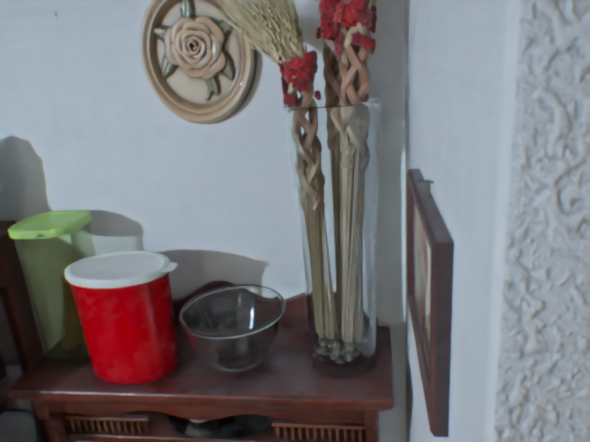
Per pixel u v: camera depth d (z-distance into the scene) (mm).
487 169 232
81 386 756
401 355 881
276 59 636
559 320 225
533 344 231
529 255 218
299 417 735
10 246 871
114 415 828
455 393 341
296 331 865
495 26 211
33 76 805
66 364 816
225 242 855
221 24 732
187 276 885
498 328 232
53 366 813
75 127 824
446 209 360
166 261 741
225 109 764
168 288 743
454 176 322
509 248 219
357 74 614
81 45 779
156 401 730
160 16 741
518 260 219
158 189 840
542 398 239
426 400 404
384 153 772
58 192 866
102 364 749
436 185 411
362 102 637
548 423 243
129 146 822
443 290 340
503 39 199
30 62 798
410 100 640
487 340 241
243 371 764
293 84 628
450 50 325
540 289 222
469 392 290
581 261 216
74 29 773
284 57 637
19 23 781
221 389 725
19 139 843
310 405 697
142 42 747
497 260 224
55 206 875
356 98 616
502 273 223
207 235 855
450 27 323
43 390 754
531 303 225
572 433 243
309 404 696
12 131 840
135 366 739
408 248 560
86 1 757
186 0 728
